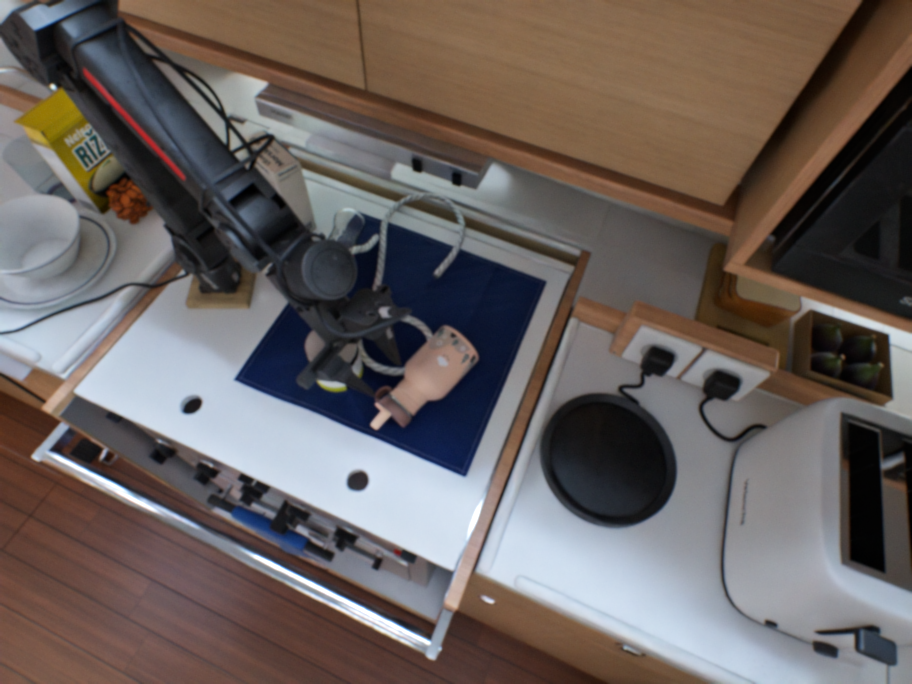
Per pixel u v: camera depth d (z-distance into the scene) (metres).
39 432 1.600
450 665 1.352
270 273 0.585
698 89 0.574
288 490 0.674
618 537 0.666
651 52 0.563
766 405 0.772
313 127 0.810
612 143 0.668
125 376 0.741
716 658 0.604
